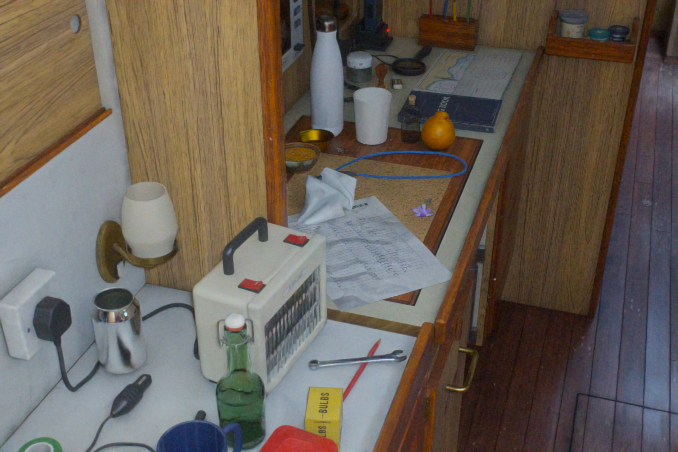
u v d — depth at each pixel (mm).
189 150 1270
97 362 1252
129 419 1164
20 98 1070
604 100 2337
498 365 2497
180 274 1400
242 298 1108
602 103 2343
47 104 1123
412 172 1745
